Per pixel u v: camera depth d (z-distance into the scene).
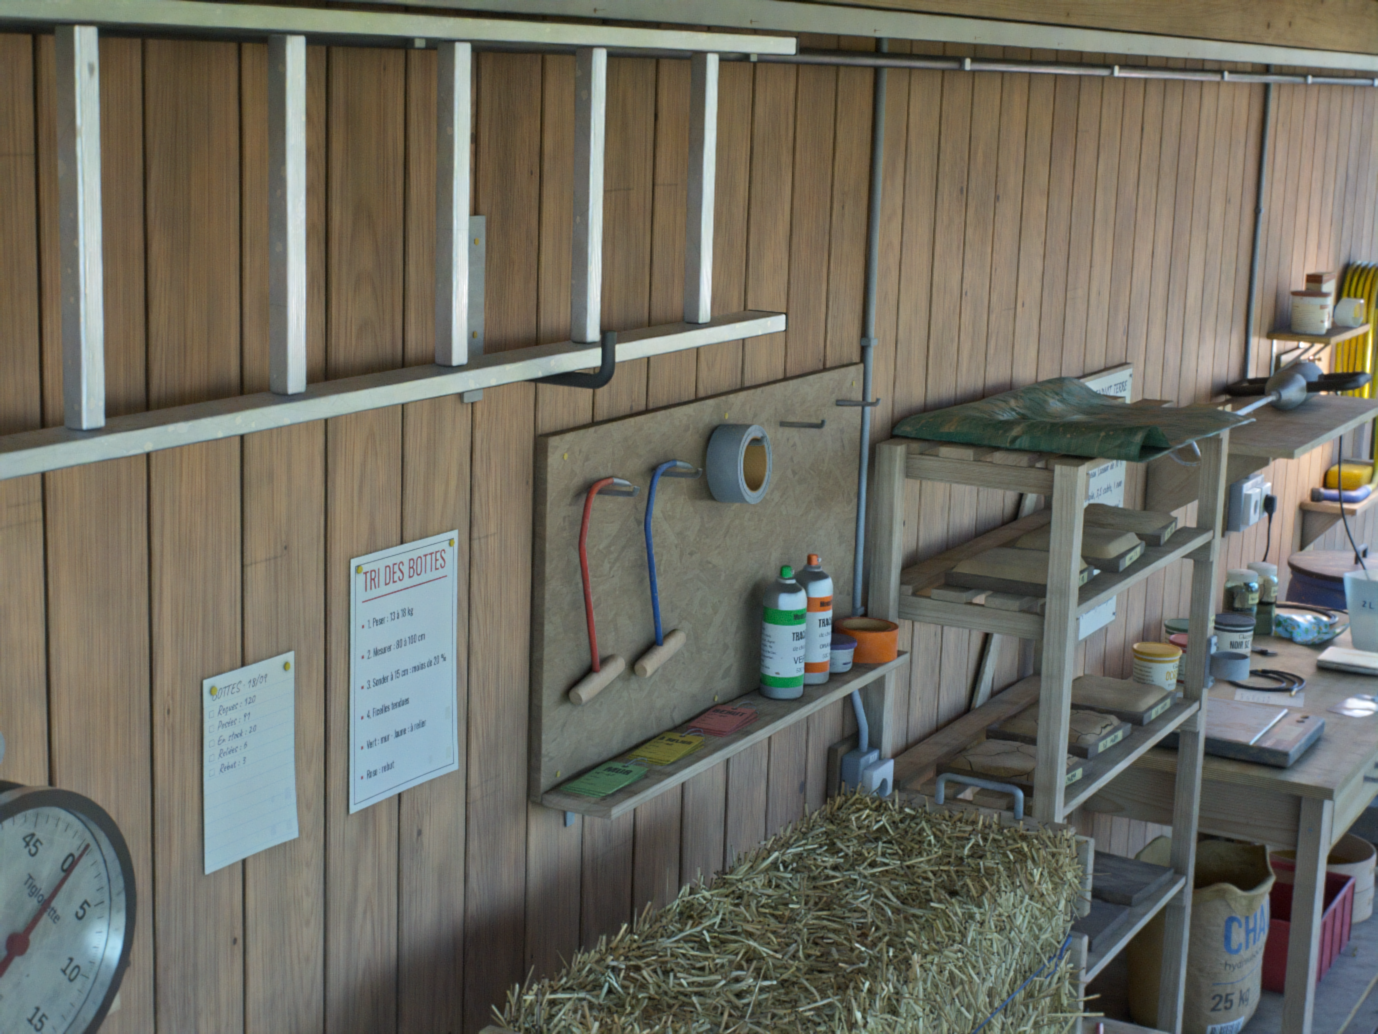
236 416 2.106
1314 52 5.939
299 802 2.511
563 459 2.881
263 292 2.350
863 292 3.695
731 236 3.255
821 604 3.464
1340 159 6.521
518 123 2.731
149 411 2.086
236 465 2.345
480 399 2.720
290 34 2.140
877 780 3.792
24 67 2.020
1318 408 5.623
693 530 3.219
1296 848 4.591
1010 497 4.419
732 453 3.189
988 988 2.877
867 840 3.091
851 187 3.595
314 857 2.548
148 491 2.240
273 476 2.401
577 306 2.684
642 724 3.154
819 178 3.488
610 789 2.935
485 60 2.654
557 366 2.596
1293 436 5.160
